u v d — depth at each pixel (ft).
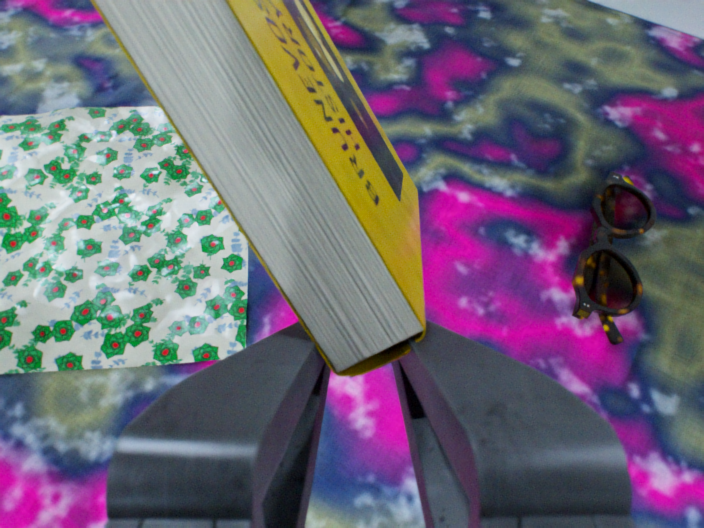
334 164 0.355
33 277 1.192
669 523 0.966
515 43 1.667
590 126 1.483
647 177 1.388
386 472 1.011
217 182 0.345
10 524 0.962
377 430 1.052
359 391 1.092
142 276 1.219
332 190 0.338
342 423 1.059
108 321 1.155
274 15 0.445
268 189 0.343
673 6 1.660
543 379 0.286
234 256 1.253
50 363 1.110
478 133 1.467
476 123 1.486
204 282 1.217
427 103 1.527
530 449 0.226
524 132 1.469
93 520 0.966
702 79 1.586
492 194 1.357
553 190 1.365
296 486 0.346
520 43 1.667
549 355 1.134
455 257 1.260
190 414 0.256
